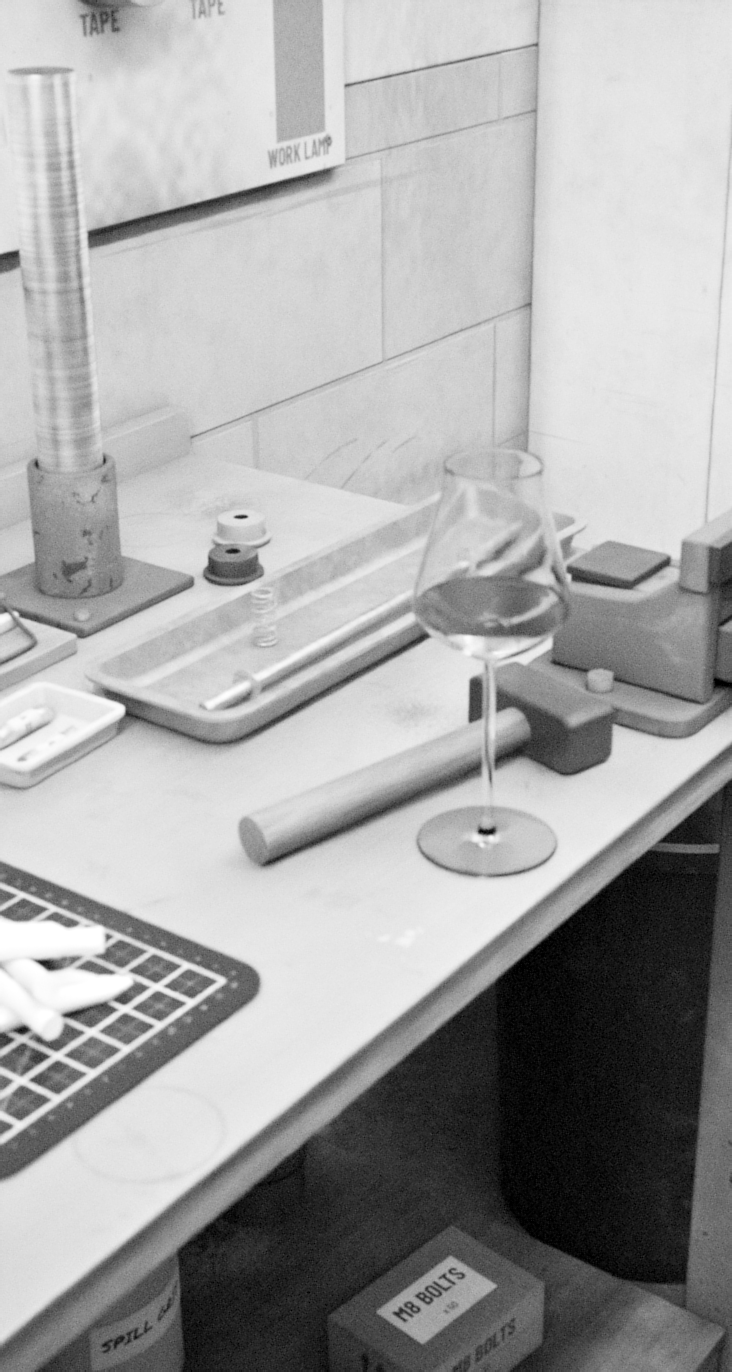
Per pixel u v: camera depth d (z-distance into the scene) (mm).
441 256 2181
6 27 1566
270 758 1303
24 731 1321
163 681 1406
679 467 2318
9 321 1672
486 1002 2614
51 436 1482
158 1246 912
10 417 1701
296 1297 1796
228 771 1287
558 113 2248
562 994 2010
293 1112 981
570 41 2207
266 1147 969
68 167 1402
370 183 2041
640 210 2229
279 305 1967
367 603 1532
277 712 1347
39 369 1462
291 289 1977
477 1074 2471
